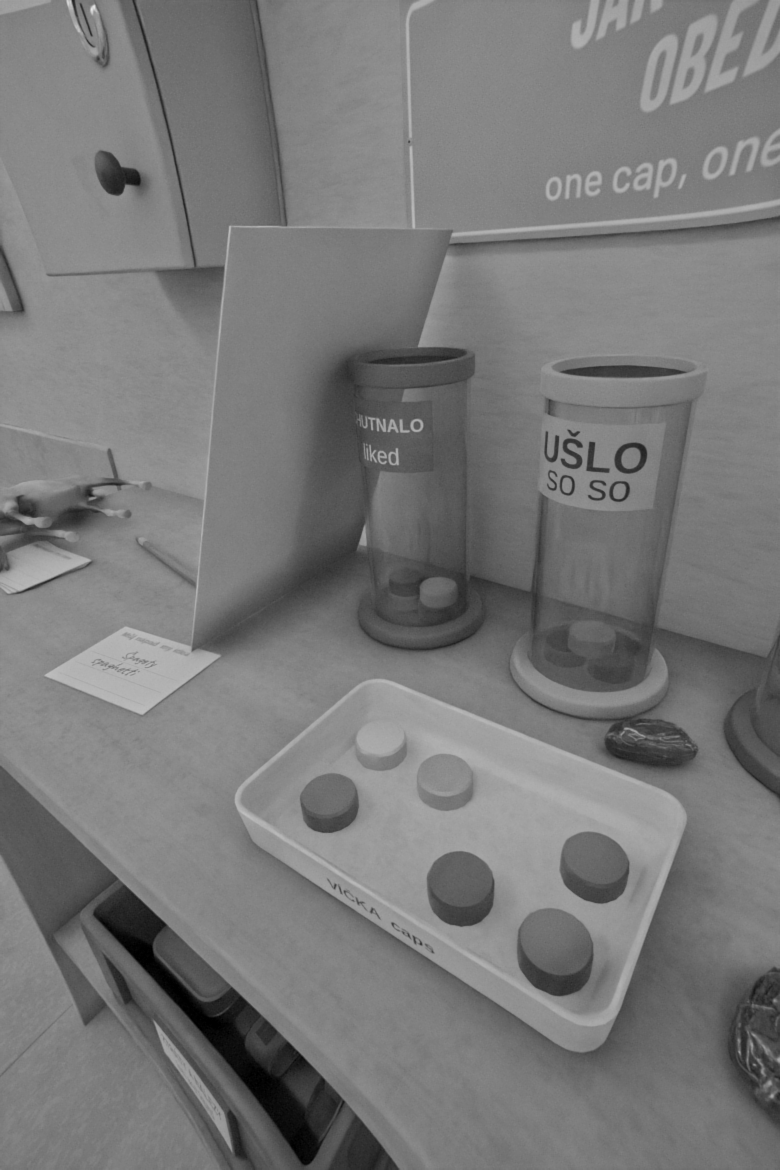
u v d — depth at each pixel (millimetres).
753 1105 215
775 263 338
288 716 396
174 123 430
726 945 254
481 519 529
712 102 327
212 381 674
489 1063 221
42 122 488
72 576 598
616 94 348
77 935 885
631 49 339
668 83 334
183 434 750
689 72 329
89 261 528
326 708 401
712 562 425
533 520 498
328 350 392
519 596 518
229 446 366
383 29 416
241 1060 725
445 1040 228
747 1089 218
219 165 462
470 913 259
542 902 270
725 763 342
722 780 331
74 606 544
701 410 390
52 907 878
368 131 448
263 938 266
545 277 414
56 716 408
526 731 372
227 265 290
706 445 397
